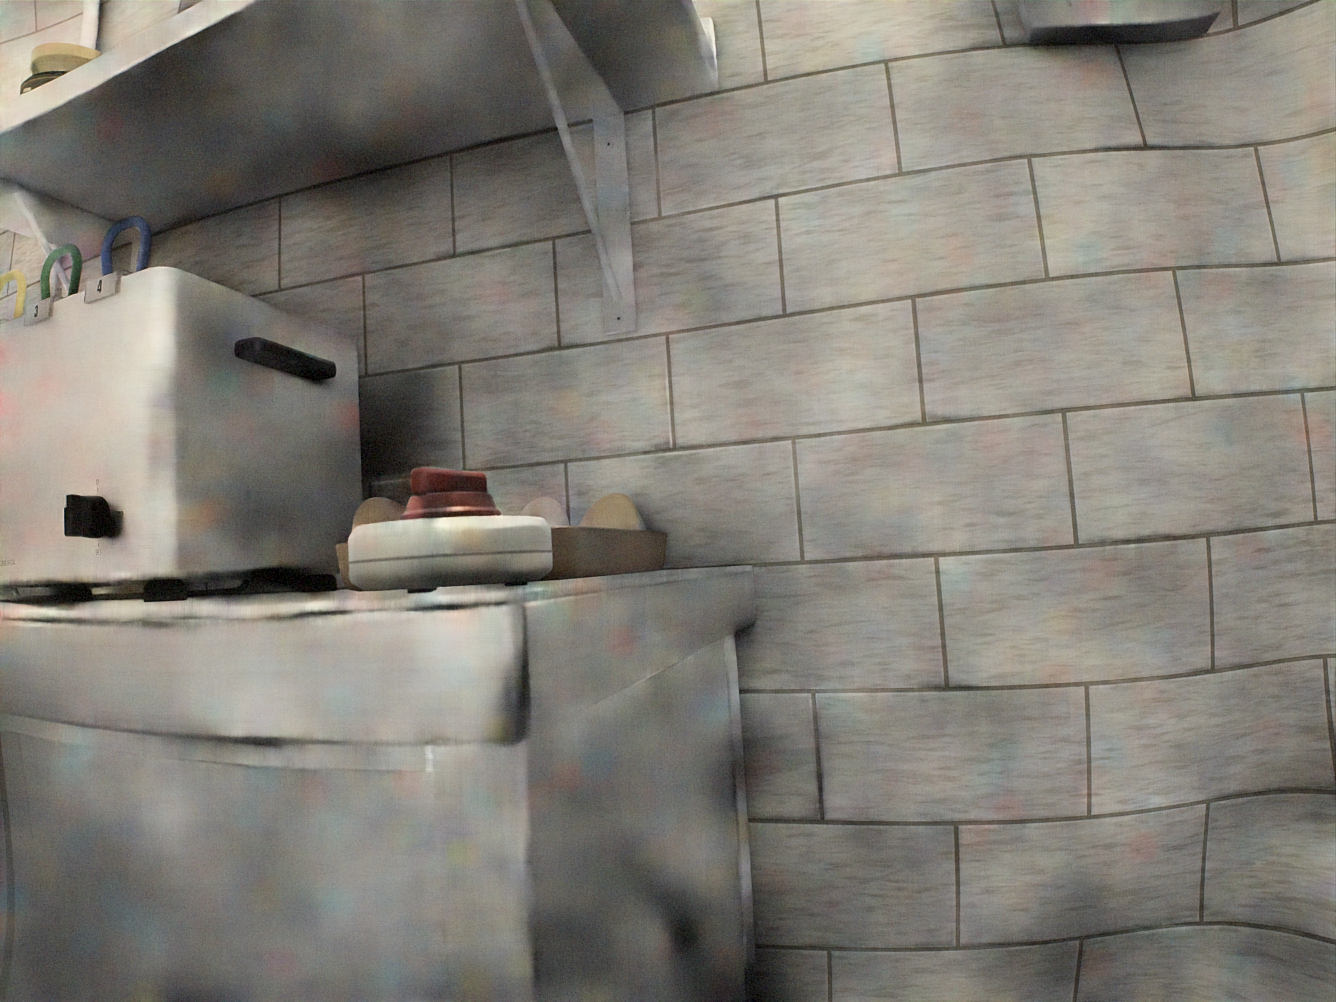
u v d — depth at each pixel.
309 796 0.330
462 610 0.252
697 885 0.481
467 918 0.278
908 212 0.657
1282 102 0.568
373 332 0.800
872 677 0.644
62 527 0.538
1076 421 0.611
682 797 0.466
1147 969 0.560
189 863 0.348
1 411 0.573
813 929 0.644
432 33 0.602
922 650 0.634
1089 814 0.589
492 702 0.245
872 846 0.635
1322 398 0.550
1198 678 0.571
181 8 0.930
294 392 0.640
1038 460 0.618
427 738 0.251
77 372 0.543
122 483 0.521
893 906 0.627
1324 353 0.550
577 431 0.730
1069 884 0.589
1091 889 0.583
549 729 0.268
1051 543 0.611
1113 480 0.601
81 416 0.538
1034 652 0.610
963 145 0.647
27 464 0.556
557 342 0.741
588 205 0.657
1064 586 0.607
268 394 0.612
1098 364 0.608
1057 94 0.625
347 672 0.261
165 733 0.283
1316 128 0.560
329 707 0.262
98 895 0.369
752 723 0.669
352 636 0.261
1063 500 0.611
